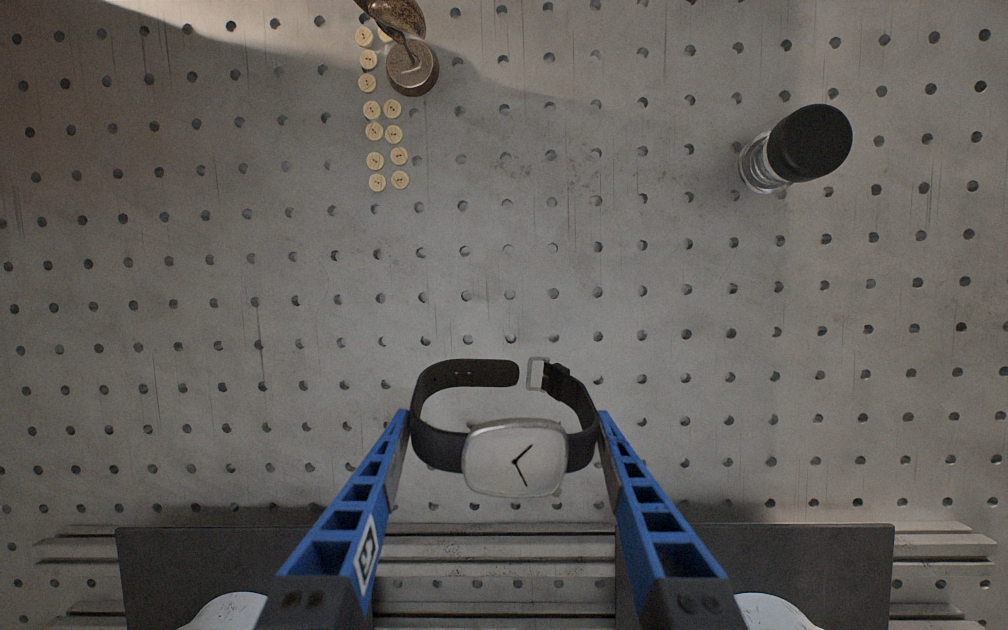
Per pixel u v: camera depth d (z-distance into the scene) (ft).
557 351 1.522
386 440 0.501
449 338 1.533
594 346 1.515
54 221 1.549
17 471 1.657
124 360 1.593
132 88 1.489
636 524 0.395
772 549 1.407
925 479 1.515
